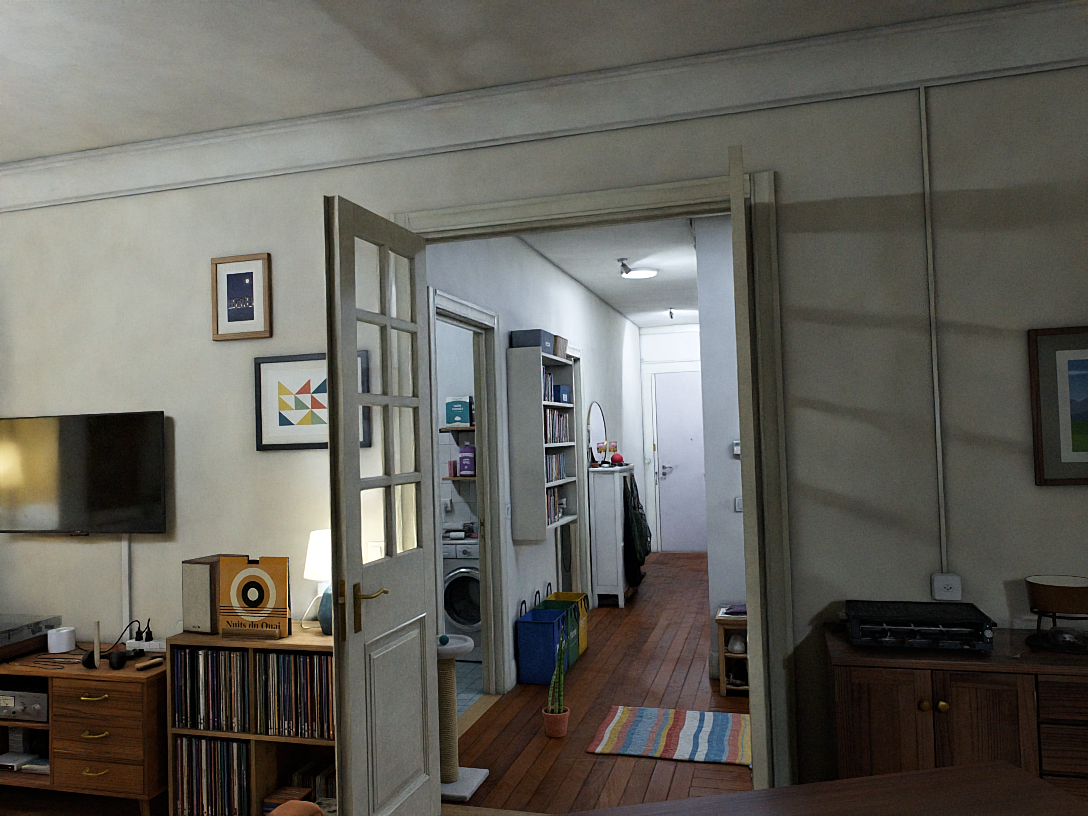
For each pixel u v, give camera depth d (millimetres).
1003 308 2840
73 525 3826
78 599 3906
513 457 5241
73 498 3829
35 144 3643
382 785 2924
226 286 3695
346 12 2607
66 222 3975
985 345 2853
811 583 2995
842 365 2981
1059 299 2794
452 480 6175
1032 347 2790
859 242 2974
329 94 3218
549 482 5416
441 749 3643
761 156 3076
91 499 3801
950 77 2884
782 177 3054
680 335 10560
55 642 3675
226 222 3723
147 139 3626
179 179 3760
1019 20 2726
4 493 3944
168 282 3803
